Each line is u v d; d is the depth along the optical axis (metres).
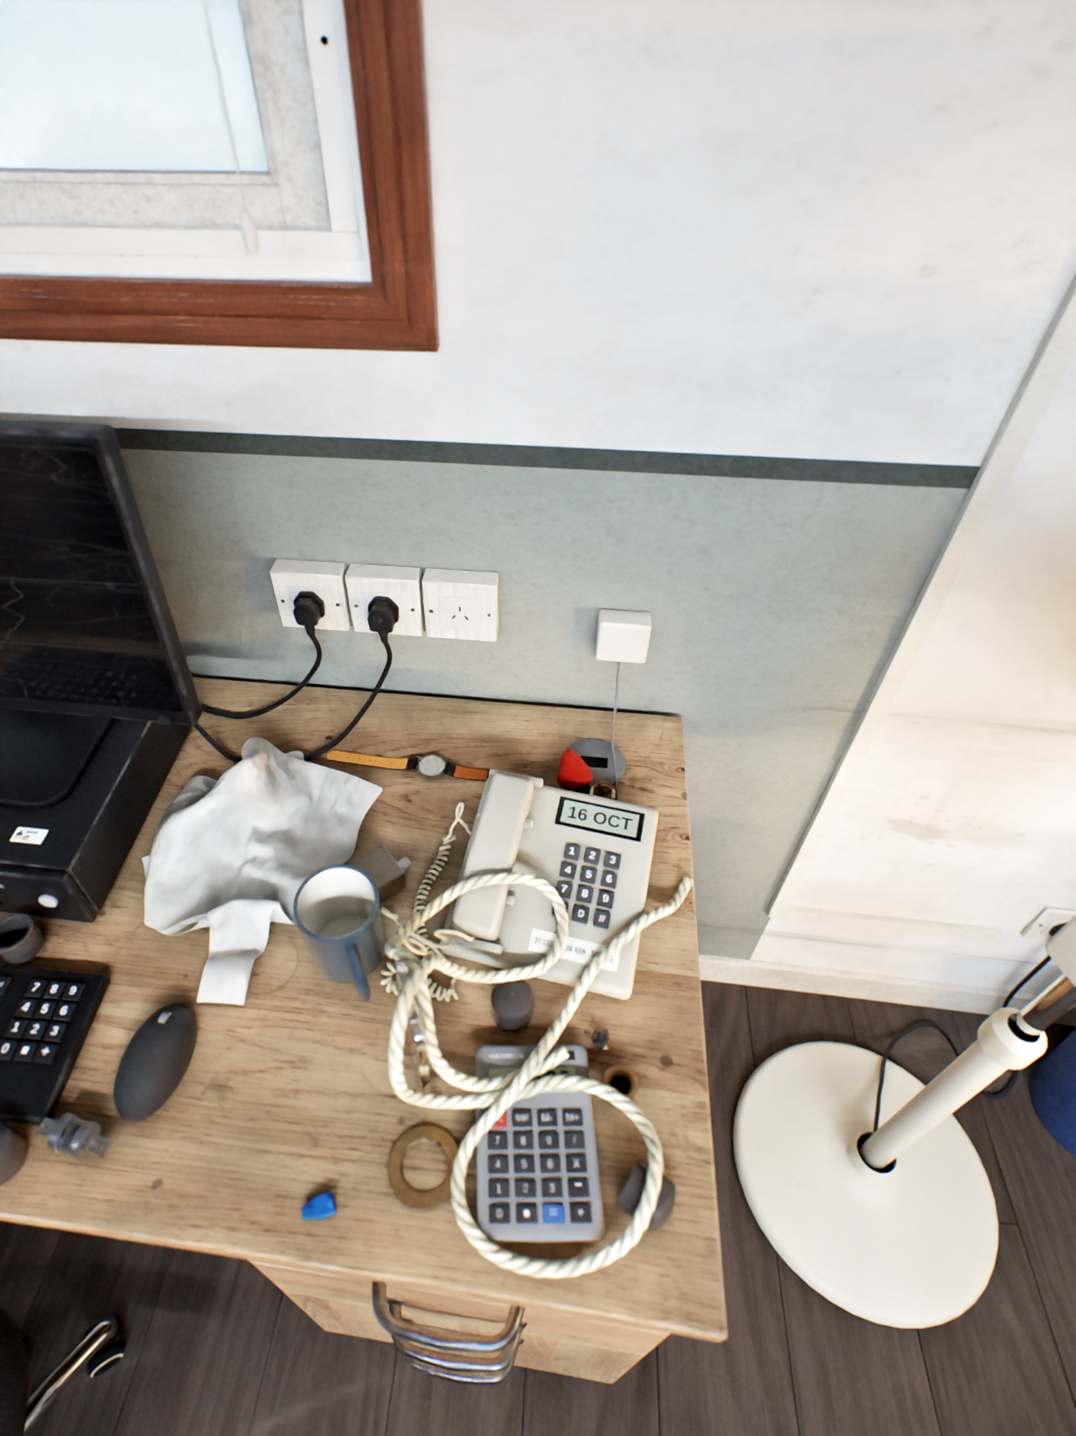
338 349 0.764
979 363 0.693
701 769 1.119
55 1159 0.691
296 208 0.697
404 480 0.857
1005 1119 1.351
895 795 1.101
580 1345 0.887
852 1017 1.474
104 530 0.652
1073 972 0.764
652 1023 0.756
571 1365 1.029
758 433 0.765
